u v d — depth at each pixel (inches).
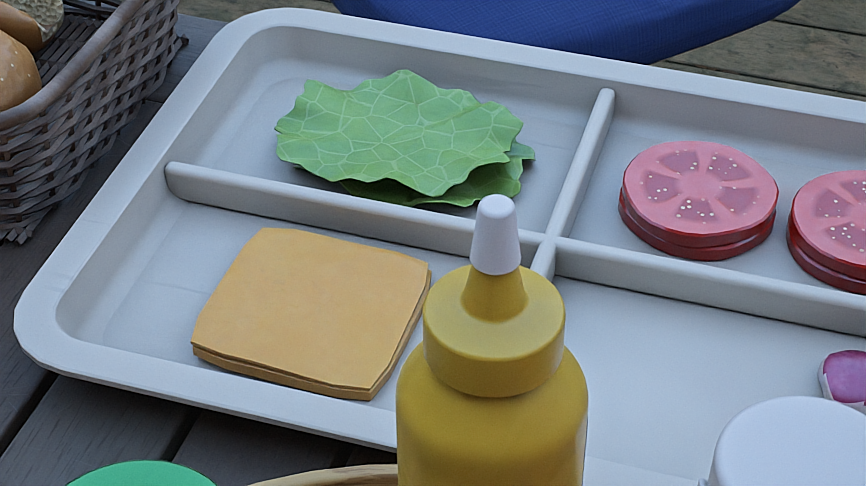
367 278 26.31
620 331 25.87
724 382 24.97
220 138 29.85
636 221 27.41
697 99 29.50
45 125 26.91
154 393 23.76
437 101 29.90
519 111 30.50
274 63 31.55
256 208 28.02
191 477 17.28
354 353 24.99
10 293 27.02
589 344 25.65
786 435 12.83
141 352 25.59
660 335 25.80
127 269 26.97
